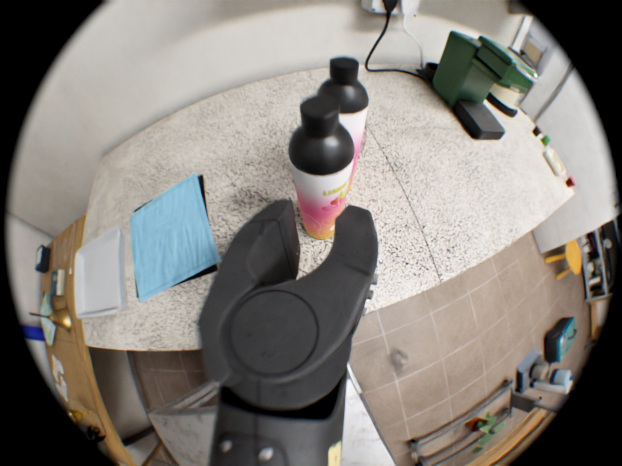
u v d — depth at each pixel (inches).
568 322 25.80
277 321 3.06
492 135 13.45
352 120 6.96
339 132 5.29
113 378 26.65
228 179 13.82
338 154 5.37
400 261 11.31
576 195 23.63
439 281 10.74
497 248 11.05
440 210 12.26
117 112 13.65
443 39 14.93
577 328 27.30
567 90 13.99
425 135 14.57
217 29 11.36
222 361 2.57
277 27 13.03
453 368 35.58
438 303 41.88
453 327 39.39
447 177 13.12
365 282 3.44
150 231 12.71
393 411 33.42
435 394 33.68
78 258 11.56
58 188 15.22
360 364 38.61
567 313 31.97
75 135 11.78
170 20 8.39
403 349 38.99
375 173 13.38
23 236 11.61
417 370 36.75
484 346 36.21
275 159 14.16
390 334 40.51
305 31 14.04
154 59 11.13
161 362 38.76
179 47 11.39
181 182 13.98
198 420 9.24
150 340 10.03
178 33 10.01
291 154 5.77
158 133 16.79
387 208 12.47
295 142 5.50
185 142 15.68
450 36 10.41
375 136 14.56
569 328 23.94
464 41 9.38
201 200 13.27
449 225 11.87
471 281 42.79
